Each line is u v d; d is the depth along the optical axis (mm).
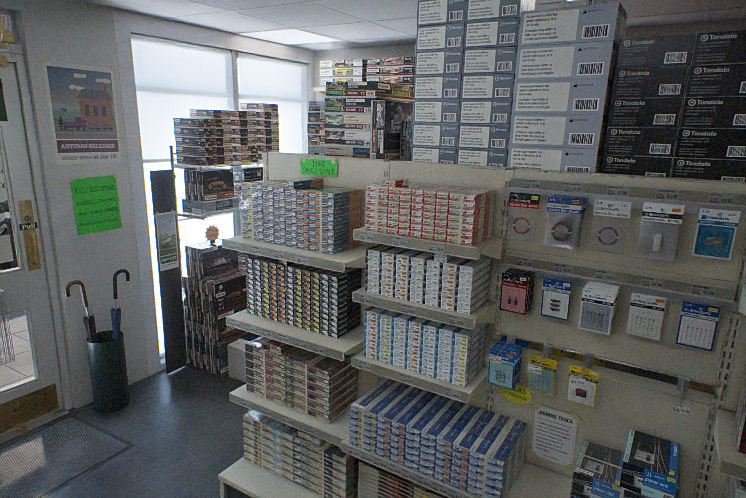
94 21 3032
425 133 2066
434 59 1986
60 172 2990
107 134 3185
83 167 3094
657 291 1609
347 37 3911
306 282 2147
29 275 2982
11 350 2833
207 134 3402
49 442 2943
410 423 1907
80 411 3260
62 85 2932
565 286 1691
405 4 2779
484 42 1872
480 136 1949
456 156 2021
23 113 2831
